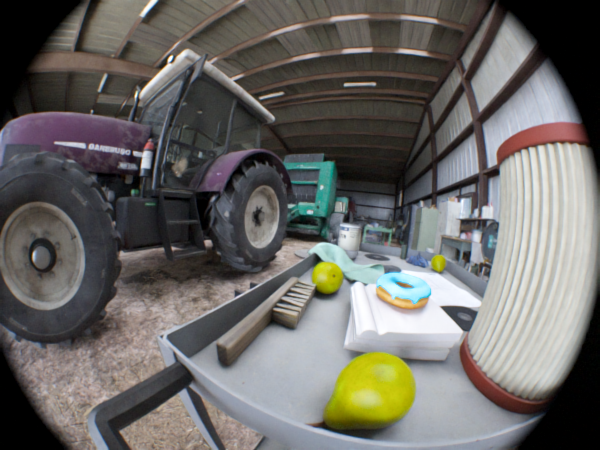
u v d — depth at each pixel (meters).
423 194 7.467
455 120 3.406
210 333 0.183
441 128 4.600
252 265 2.381
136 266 2.101
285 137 11.666
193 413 0.128
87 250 0.645
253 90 6.749
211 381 0.093
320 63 4.644
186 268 2.460
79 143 0.705
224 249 2.068
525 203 0.075
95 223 0.676
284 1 1.844
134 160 1.290
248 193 2.074
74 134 0.630
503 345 0.074
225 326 0.209
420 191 7.995
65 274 0.522
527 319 0.056
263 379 0.143
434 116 5.035
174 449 0.269
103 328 0.775
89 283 0.640
